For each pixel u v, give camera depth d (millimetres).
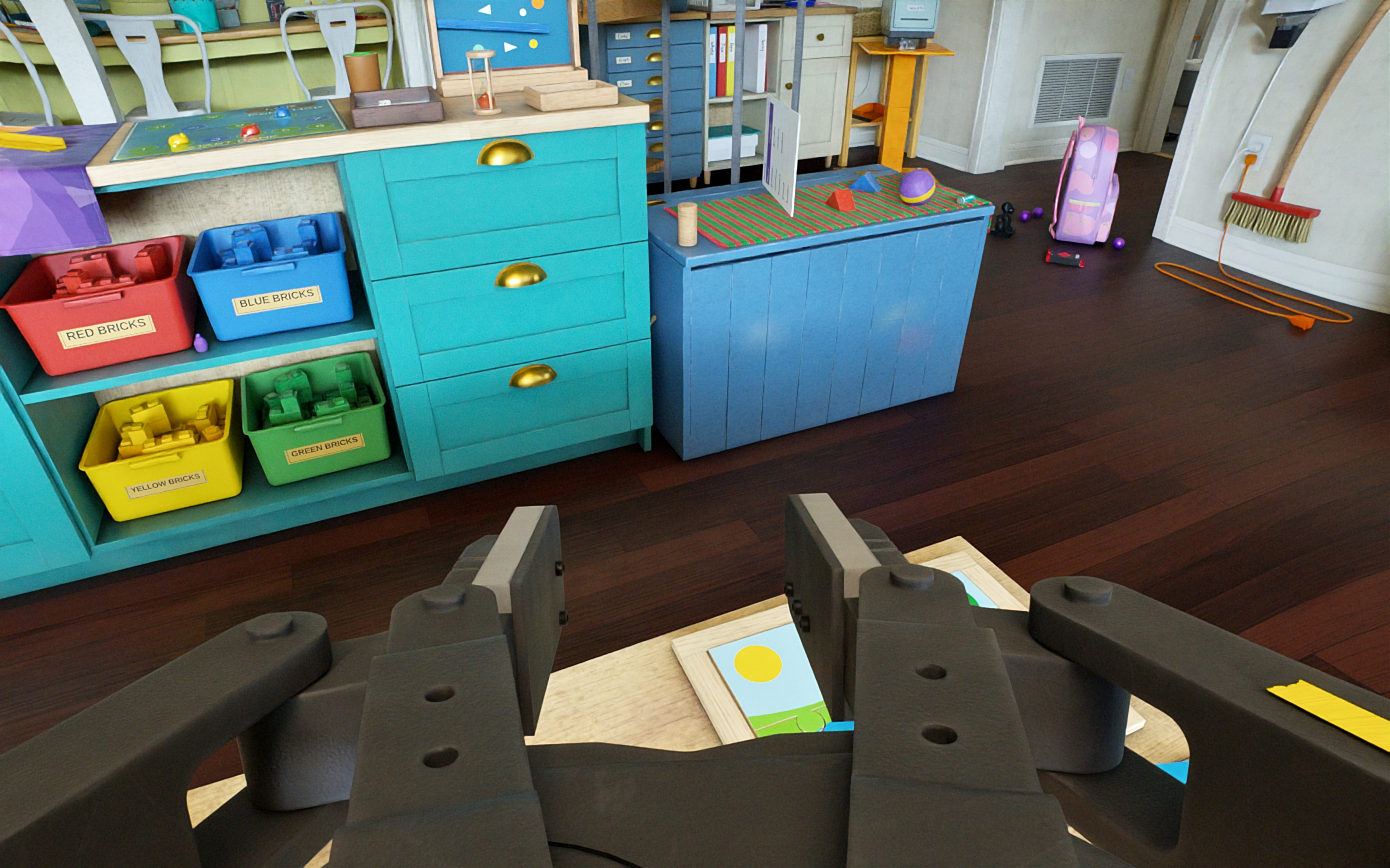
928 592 91
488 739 58
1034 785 50
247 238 1540
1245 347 2322
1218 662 73
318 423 1564
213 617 1436
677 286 1643
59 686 1296
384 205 1362
